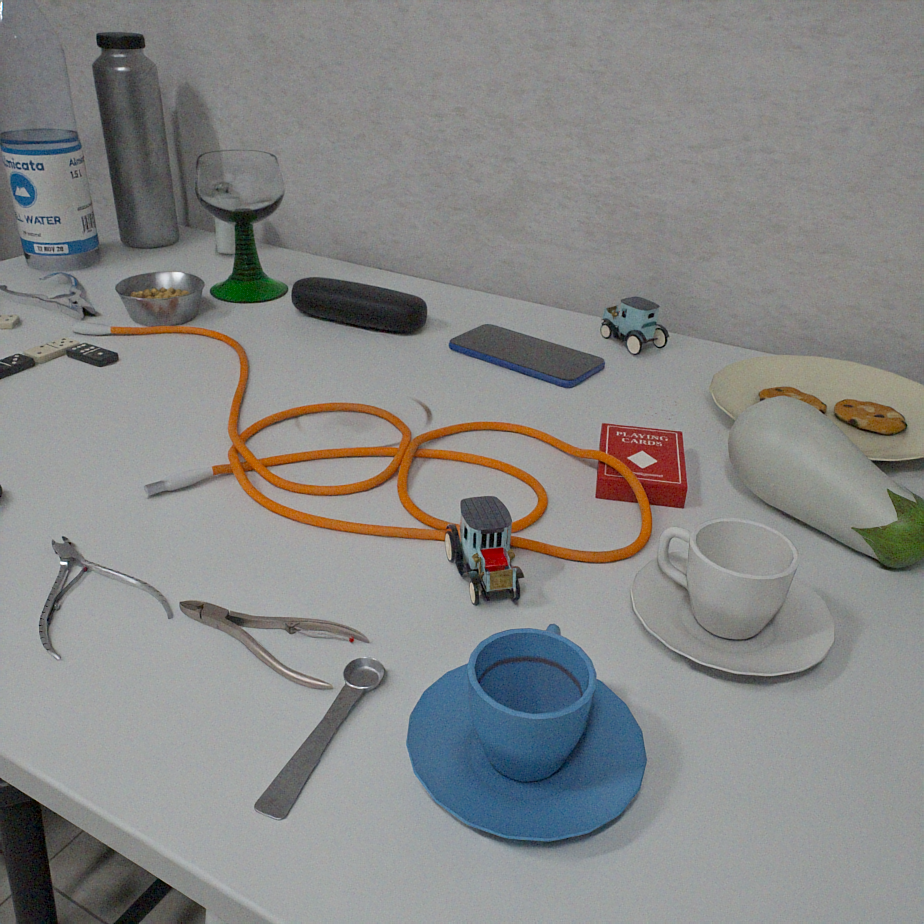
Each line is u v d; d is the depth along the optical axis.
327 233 1.176
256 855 0.406
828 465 0.617
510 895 0.393
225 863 0.402
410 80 1.025
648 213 0.950
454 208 1.065
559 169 0.979
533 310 1.035
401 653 0.524
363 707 0.486
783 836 0.424
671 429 0.784
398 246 1.128
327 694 0.493
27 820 0.819
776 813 0.435
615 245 0.983
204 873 0.398
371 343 0.934
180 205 1.288
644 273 0.979
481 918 0.383
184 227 1.287
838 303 0.892
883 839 0.425
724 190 0.902
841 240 0.867
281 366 0.875
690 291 0.962
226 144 1.199
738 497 0.688
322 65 1.075
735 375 0.850
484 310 1.030
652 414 0.808
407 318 0.936
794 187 0.868
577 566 0.603
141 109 1.109
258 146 1.174
